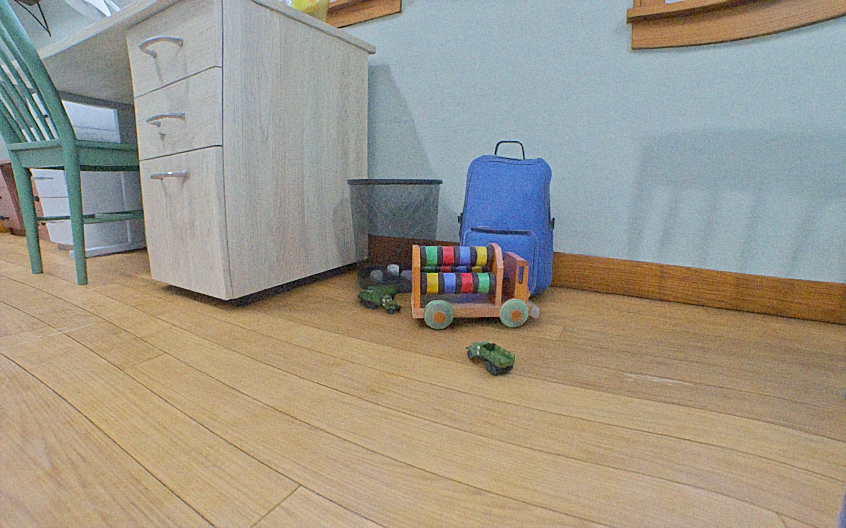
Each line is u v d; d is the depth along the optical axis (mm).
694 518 290
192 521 284
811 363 573
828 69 702
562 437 419
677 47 803
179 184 823
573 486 340
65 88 1290
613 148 935
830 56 698
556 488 339
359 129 1158
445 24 1064
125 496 304
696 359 599
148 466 341
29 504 300
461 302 796
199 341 661
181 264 882
